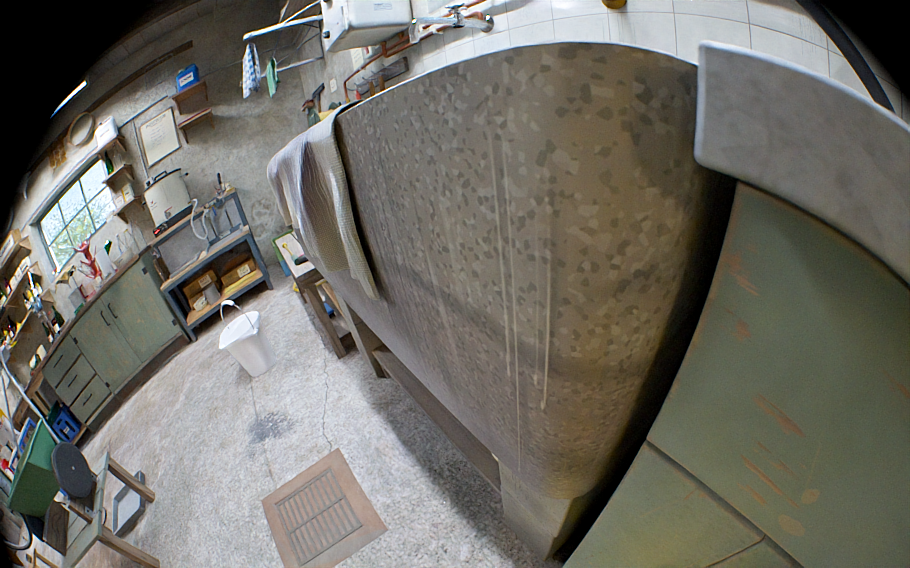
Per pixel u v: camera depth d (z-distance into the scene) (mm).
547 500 436
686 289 134
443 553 744
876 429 52
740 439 119
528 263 128
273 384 1245
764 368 95
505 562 716
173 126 963
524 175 98
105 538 398
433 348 299
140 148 841
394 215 200
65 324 709
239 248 2068
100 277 973
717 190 97
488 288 164
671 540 205
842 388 65
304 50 1156
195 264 1425
